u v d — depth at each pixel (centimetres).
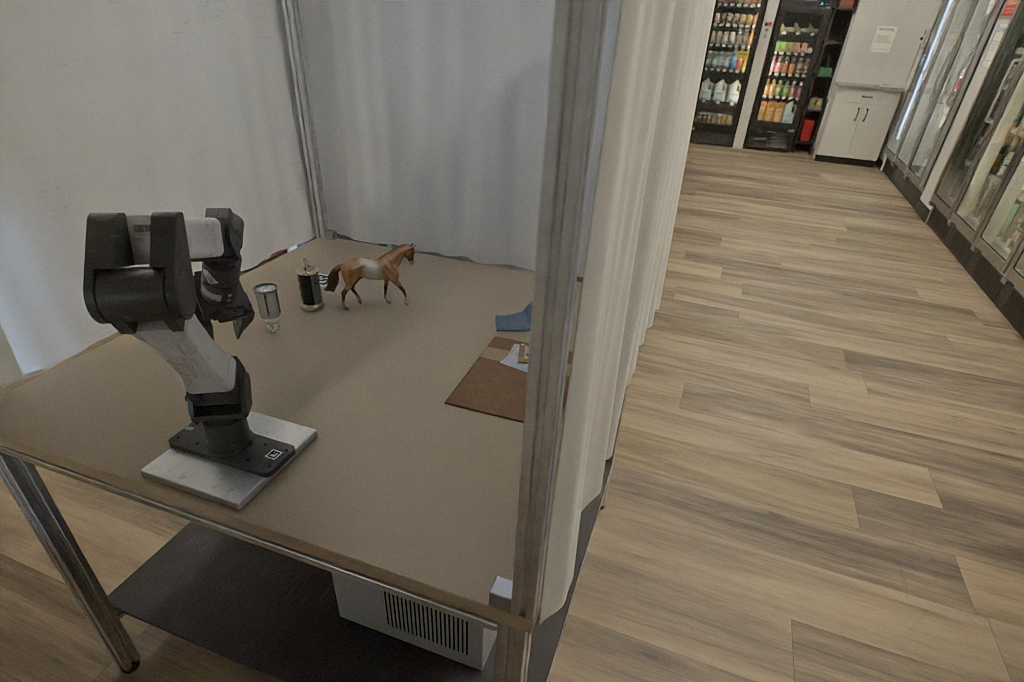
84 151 109.5
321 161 170.6
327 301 141.0
